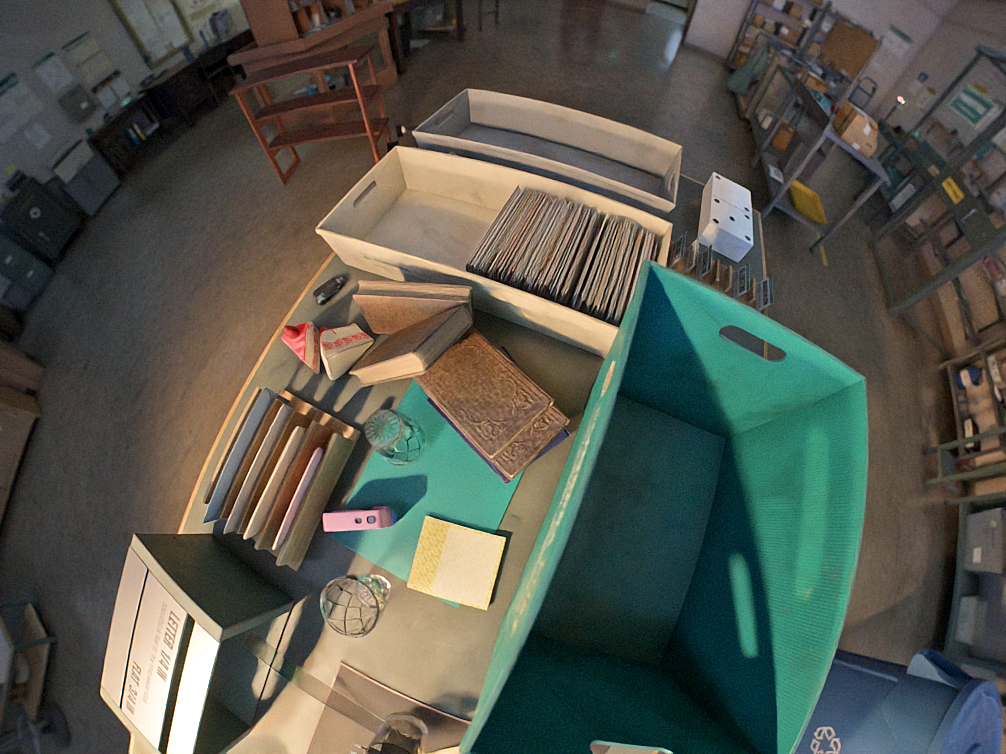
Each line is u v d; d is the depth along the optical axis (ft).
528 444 1.495
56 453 3.558
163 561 0.916
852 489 0.821
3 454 2.674
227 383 4.472
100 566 2.991
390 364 1.422
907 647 2.822
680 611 1.422
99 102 4.922
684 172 6.776
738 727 0.689
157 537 1.023
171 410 4.233
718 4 9.143
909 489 4.109
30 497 3.019
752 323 1.025
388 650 1.336
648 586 1.483
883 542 3.757
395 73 7.952
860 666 2.058
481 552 1.521
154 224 5.987
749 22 8.555
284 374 1.838
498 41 10.007
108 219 6.356
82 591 2.683
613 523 1.602
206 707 0.935
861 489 0.781
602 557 1.539
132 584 0.813
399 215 2.299
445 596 1.434
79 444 3.743
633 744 0.654
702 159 7.122
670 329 1.248
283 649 1.268
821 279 5.884
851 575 0.669
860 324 5.522
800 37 8.300
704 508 1.632
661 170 2.542
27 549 2.555
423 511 1.601
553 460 1.731
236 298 5.057
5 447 2.722
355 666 1.284
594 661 1.232
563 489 1.232
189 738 0.578
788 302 5.513
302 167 6.452
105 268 5.472
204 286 5.160
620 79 8.843
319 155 6.619
